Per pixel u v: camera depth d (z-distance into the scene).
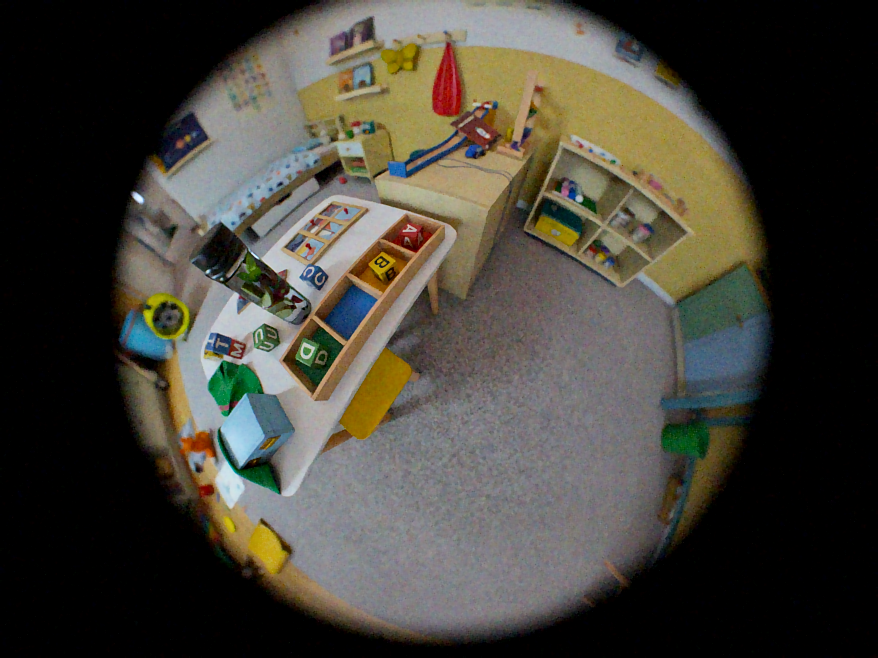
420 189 0.442
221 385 0.220
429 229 0.381
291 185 1.099
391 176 0.478
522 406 0.660
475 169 0.509
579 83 0.359
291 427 0.210
